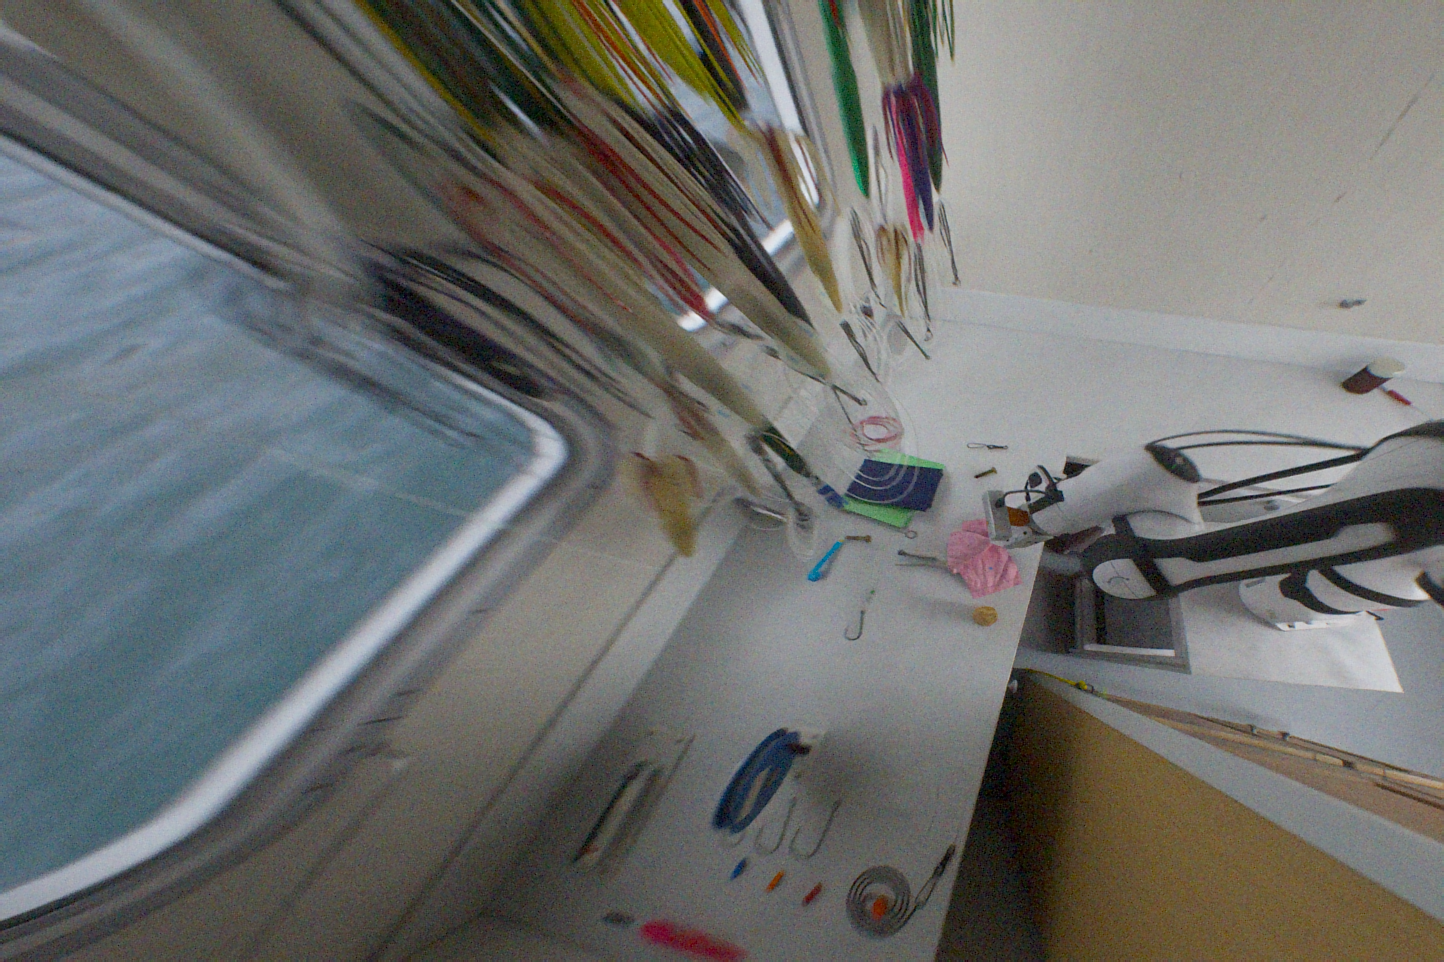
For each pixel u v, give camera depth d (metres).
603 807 0.538
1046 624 1.556
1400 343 0.866
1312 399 0.924
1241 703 1.413
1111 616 1.326
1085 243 0.813
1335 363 0.949
